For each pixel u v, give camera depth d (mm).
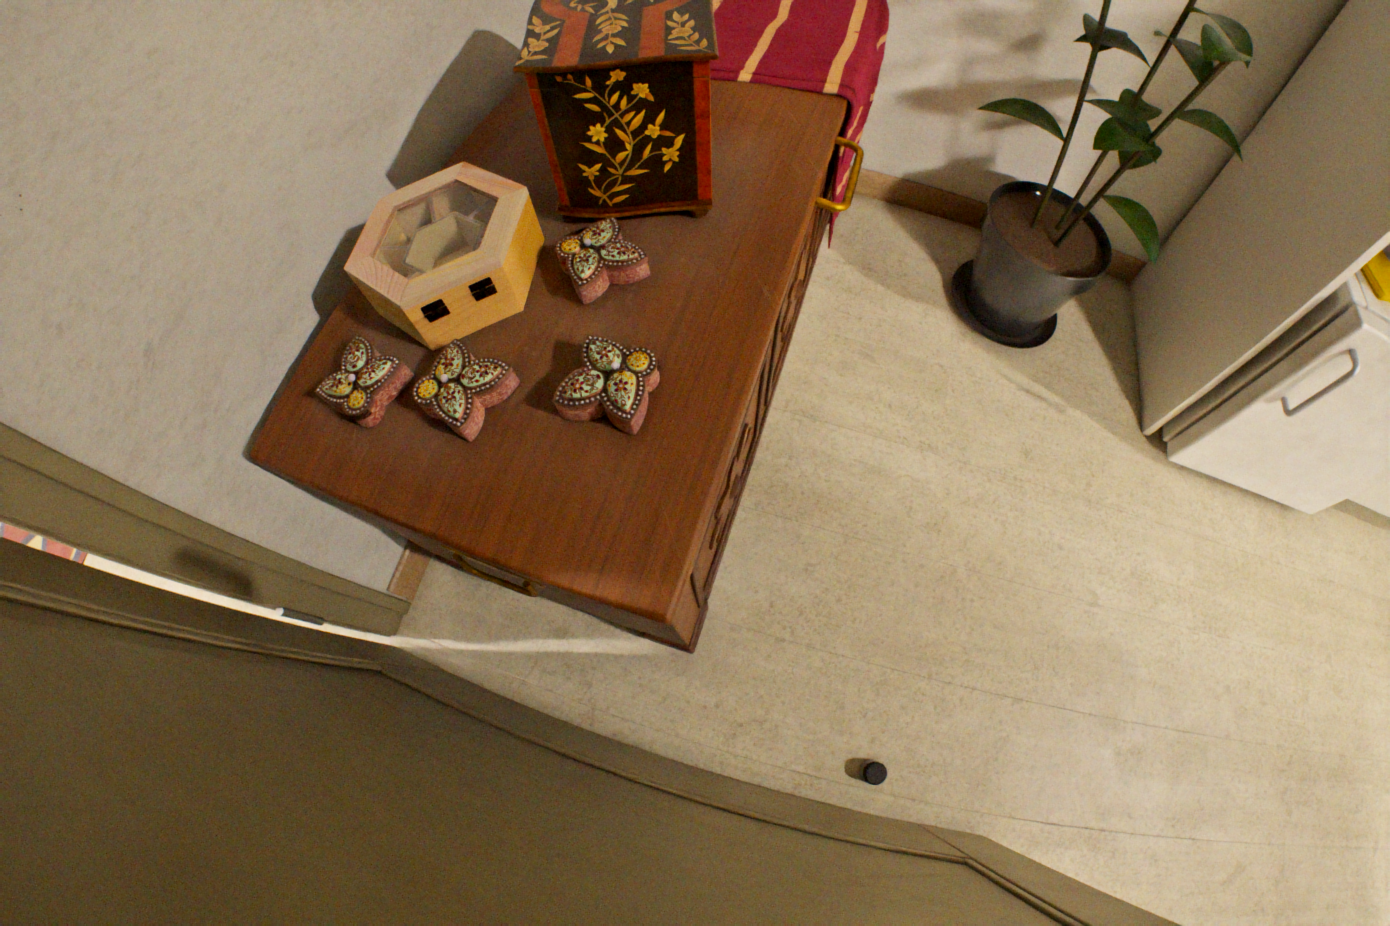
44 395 272
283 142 426
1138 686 814
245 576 522
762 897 308
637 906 245
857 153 608
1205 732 771
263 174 419
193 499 443
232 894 117
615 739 806
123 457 356
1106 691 815
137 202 306
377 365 440
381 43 484
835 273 1146
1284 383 654
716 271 515
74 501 308
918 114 1014
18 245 224
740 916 267
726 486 645
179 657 285
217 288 414
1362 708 749
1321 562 883
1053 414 1020
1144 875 682
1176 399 900
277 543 575
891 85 975
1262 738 754
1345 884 610
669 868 320
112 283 308
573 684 838
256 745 235
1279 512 931
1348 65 466
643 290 507
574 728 771
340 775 258
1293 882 632
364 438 451
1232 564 892
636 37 386
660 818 442
